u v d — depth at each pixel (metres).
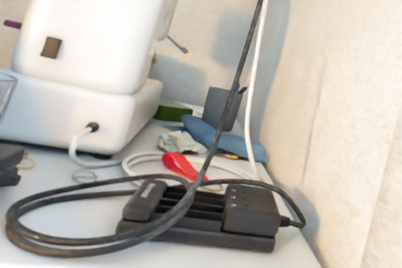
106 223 0.286
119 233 0.247
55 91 0.401
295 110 0.559
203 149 0.583
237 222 0.294
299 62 0.616
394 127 0.282
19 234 0.231
